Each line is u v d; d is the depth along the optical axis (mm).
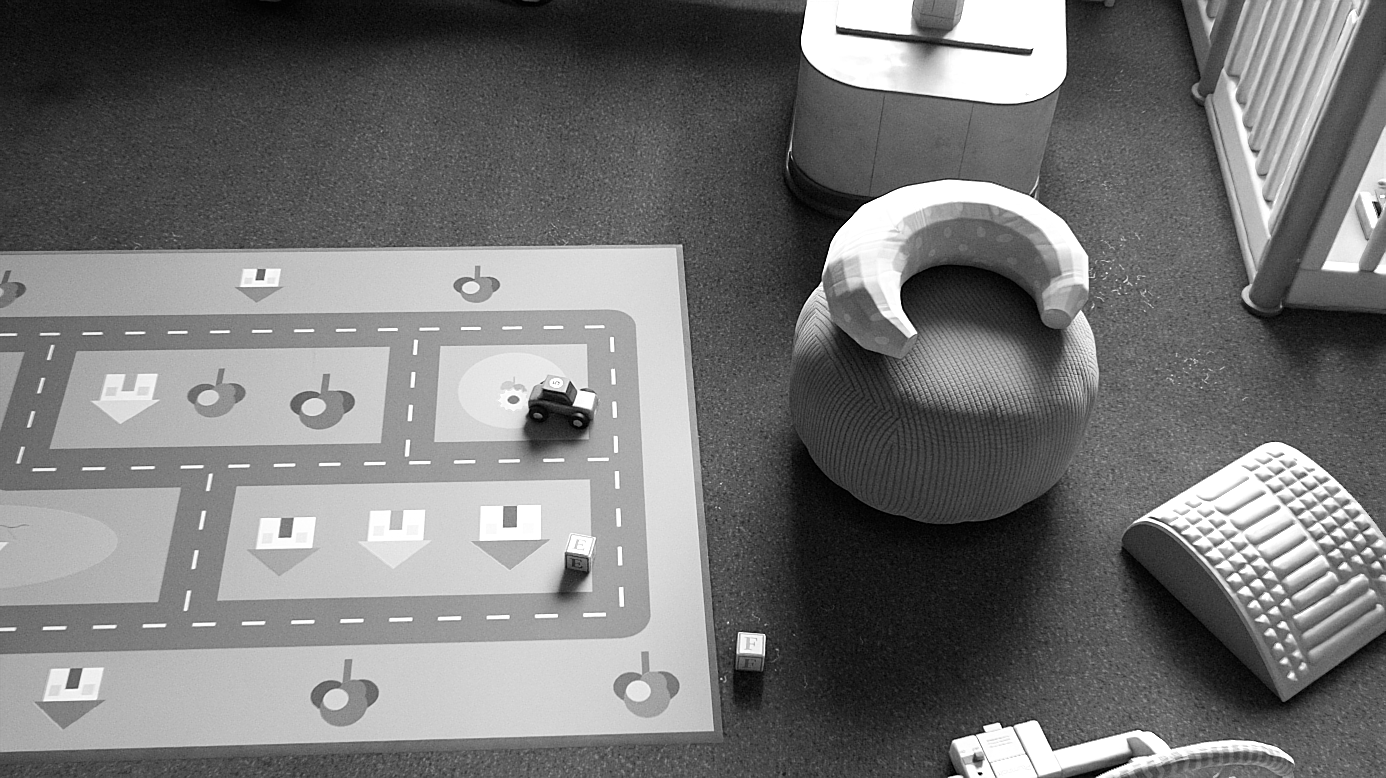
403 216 2941
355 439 2565
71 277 2794
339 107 3153
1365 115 2546
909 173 2878
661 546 2442
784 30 3385
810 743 2225
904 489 2366
